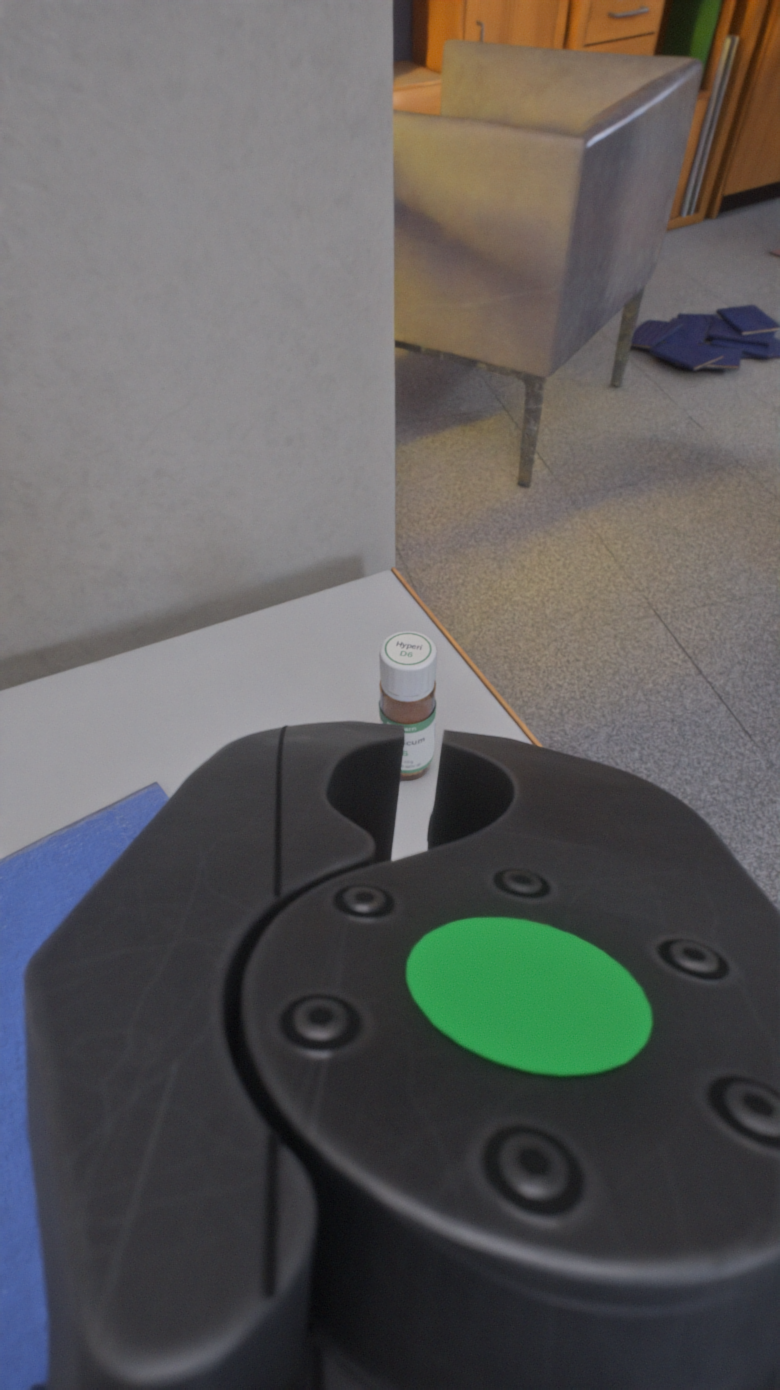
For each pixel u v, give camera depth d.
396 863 0.074
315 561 0.385
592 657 1.619
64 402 0.283
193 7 0.231
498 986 0.056
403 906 0.066
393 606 0.355
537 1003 0.055
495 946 0.061
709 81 2.962
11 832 0.275
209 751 0.298
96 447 0.298
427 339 1.913
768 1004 0.059
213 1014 0.051
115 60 0.231
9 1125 0.203
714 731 1.479
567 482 2.063
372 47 0.256
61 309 0.263
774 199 3.456
